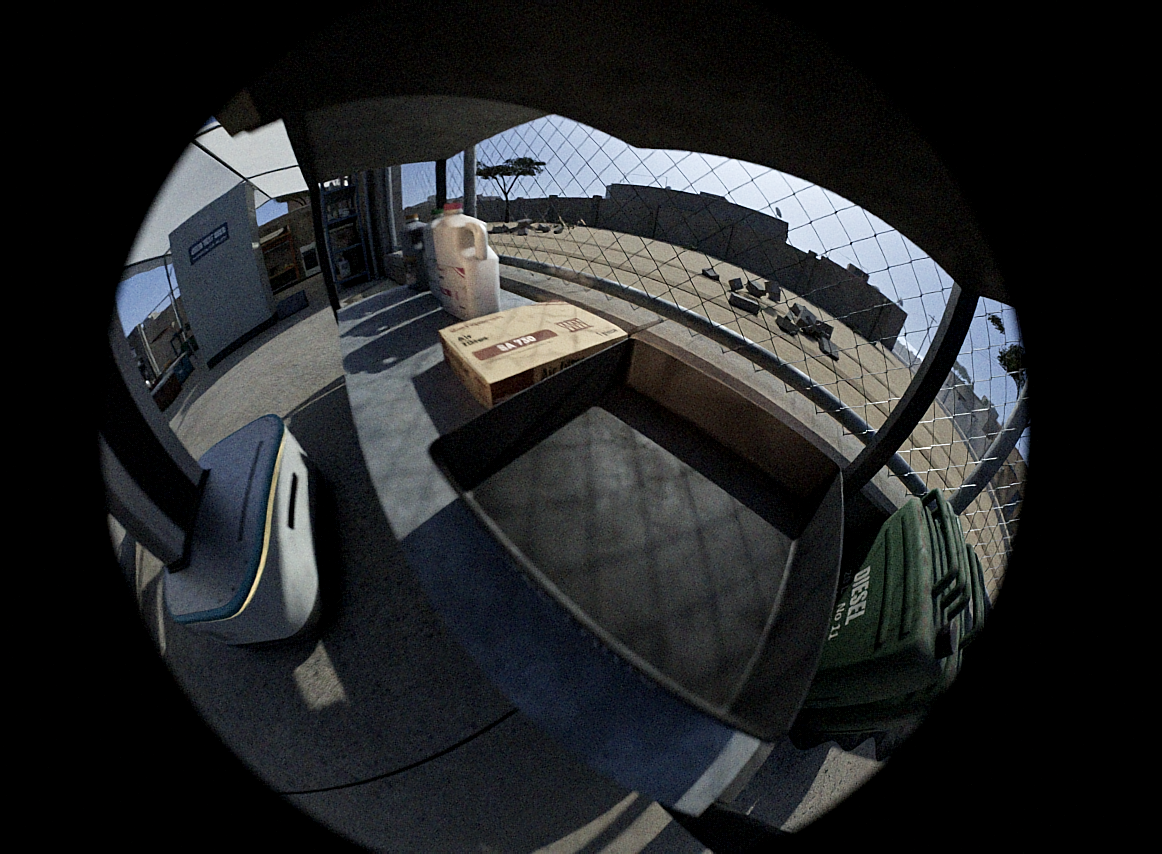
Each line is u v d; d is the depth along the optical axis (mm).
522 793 136
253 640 137
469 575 211
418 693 266
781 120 61
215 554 130
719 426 347
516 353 370
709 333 523
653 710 125
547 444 328
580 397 360
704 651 158
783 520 254
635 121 170
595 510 267
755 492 286
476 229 452
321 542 374
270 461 293
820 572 153
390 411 357
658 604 196
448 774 145
